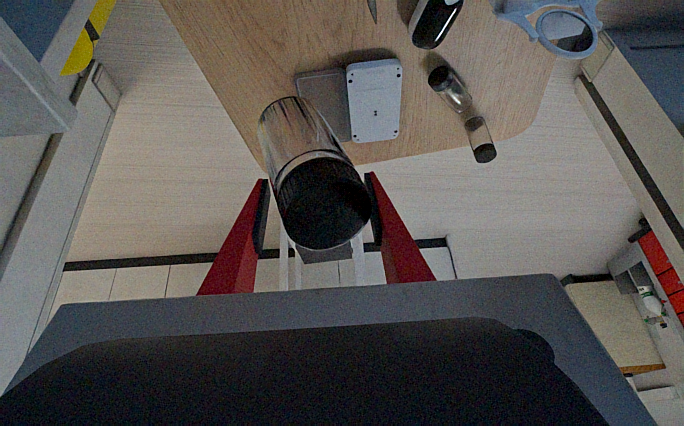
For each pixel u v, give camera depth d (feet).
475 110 1.582
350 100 1.433
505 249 9.589
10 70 1.122
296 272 7.722
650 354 10.173
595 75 4.478
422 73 1.403
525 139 5.924
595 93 4.642
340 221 0.364
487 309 0.168
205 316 0.172
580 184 7.145
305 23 1.206
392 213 0.360
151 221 7.427
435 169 6.485
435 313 0.168
